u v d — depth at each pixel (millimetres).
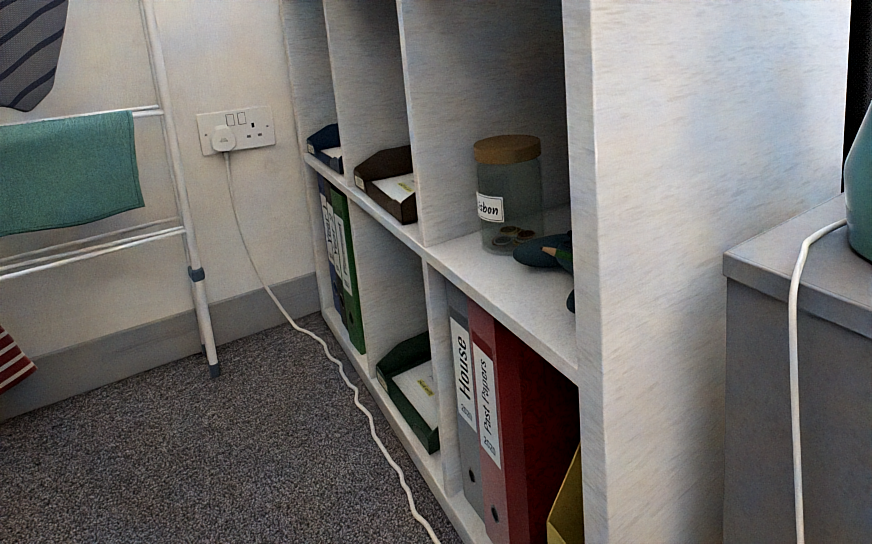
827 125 625
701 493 554
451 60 723
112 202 1010
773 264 397
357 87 991
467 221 768
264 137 1291
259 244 1320
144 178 1167
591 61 395
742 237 543
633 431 474
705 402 538
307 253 1392
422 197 721
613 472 464
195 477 913
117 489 896
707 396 539
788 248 422
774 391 407
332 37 955
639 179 439
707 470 556
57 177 951
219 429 1018
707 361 532
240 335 1305
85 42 1083
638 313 459
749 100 522
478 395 697
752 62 517
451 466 802
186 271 1234
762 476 428
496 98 773
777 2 531
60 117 1033
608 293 433
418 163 711
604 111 406
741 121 518
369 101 1008
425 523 804
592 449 469
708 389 539
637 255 449
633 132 428
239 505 856
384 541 787
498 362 639
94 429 1032
